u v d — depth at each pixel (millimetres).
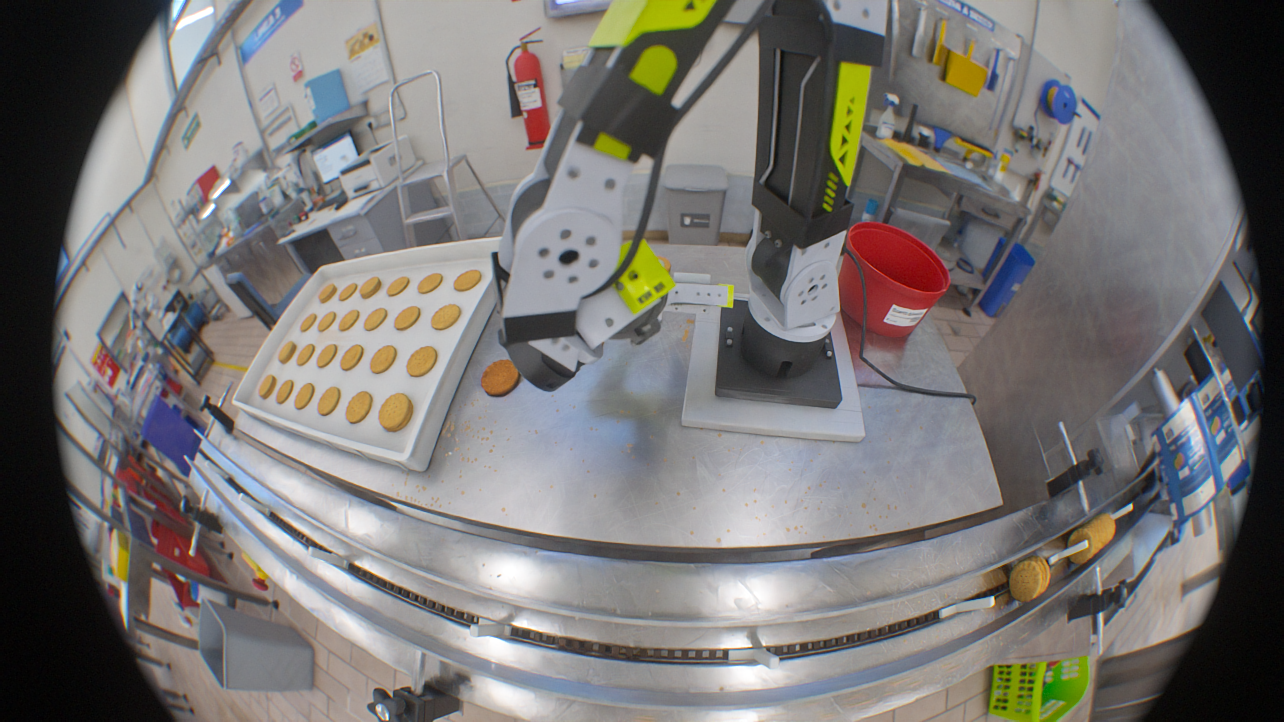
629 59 109
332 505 293
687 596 263
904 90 1164
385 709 119
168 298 1412
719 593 263
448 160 1311
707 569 278
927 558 254
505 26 1107
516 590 263
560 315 197
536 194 167
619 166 149
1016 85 832
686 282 353
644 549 316
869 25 114
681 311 338
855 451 341
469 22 1050
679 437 364
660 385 406
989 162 1327
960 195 1178
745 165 1733
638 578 275
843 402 361
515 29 1129
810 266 258
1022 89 806
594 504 320
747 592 262
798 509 308
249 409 325
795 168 200
